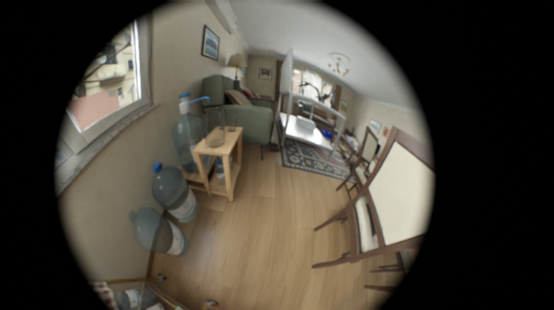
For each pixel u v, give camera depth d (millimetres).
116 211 154
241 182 1002
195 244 579
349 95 1293
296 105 2604
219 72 916
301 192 934
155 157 543
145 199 456
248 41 688
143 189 441
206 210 790
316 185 995
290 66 546
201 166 626
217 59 630
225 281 390
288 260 506
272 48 940
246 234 676
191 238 607
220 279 398
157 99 341
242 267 490
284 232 677
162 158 626
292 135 1293
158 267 301
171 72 276
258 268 482
